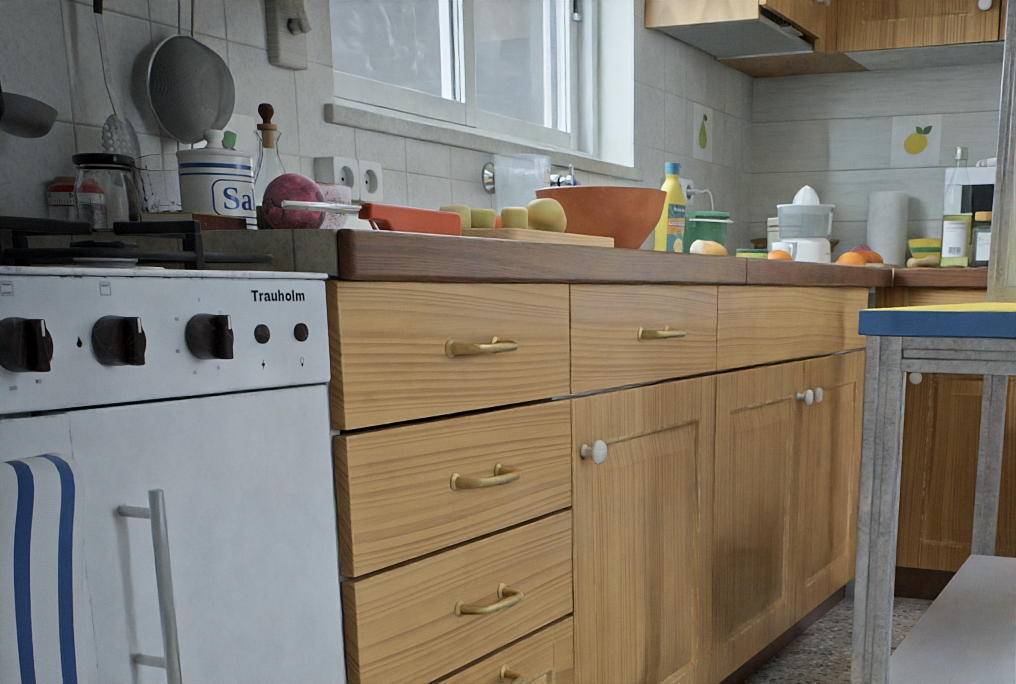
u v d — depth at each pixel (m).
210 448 1.106
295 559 1.228
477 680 1.560
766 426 2.492
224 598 1.142
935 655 2.124
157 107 1.697
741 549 2.434
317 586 1.263
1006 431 3.218
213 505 1.117
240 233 1.257
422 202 2.336
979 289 3.162
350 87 2.272
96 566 1.004
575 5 3.043
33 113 1.455
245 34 1.877
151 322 1.024
